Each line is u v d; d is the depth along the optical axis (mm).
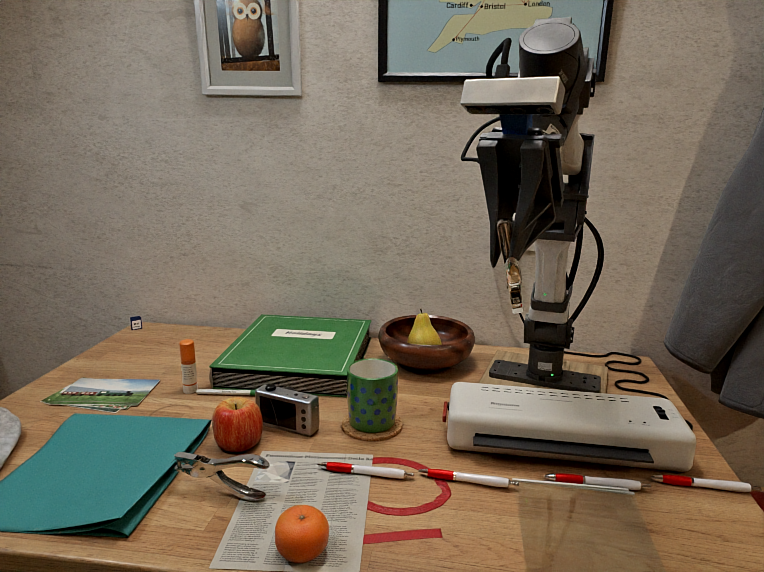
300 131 1272
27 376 1552
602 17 1115
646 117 1161
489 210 585
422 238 1293
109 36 1280
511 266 535
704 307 1134
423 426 960
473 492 792
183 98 1292
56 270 1455
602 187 1208
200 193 1344
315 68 1232
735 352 1126
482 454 882
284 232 1338
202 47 1238
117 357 1218
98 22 1276
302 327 1276
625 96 1157
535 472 840
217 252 1377
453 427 872
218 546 688
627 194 1204
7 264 1471
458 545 694
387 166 1263
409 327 1277
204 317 1427
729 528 734
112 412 992
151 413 991
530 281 1282
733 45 1107
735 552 693
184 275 1406
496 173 573
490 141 565
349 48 1211
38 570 680
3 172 1405
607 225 1226
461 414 870
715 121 1145
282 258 1356
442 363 1117
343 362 1095
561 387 1067
